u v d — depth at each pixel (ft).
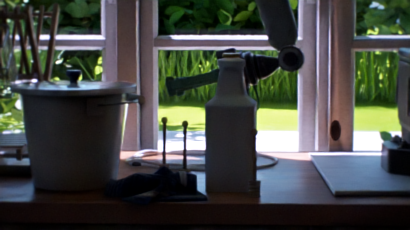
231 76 6.345
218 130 6.313
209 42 8.248
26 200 6.091
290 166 7.284
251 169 6.329
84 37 8.298
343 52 7.935
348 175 6.714
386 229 6.027
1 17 6.895
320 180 6.737
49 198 6.150
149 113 8.314
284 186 6.528
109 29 8.267
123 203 6.035
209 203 6.017
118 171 7.084
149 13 8.243
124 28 8.088
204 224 6.028
